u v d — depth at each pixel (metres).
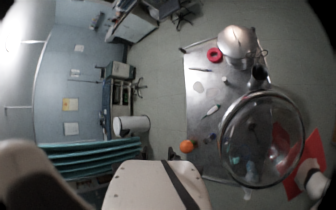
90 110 2.302
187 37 1.479
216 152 0.459
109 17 1.796
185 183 0.079
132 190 0.067
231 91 0.411
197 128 0.542
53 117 1.566
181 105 1.622
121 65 2.229
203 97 0.516
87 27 1.896
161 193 0.065
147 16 1.684
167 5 1.134
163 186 0.074
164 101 1.876
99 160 1.340
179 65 1.629
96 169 1.252
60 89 1.691
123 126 1.717
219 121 0.457
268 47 0.642
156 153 2.037
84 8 1.190
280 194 0.404
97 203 2.026
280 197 0.382
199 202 0.054
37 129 1.207
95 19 1.620
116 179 0.081
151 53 2.142
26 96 0.837
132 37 2.209
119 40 2.446
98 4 1.247
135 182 0.078
